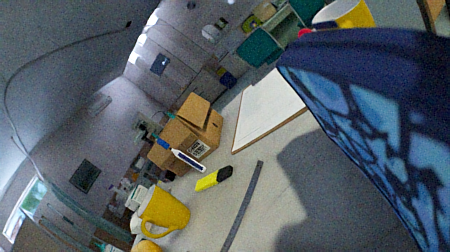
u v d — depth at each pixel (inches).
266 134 11.72
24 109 44.51
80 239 73.76
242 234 7.75
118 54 124.80
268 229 6.71
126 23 95.86
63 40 49.48
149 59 176.39
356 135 2.76
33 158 72.36
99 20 66.13
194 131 16.98
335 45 2.27
